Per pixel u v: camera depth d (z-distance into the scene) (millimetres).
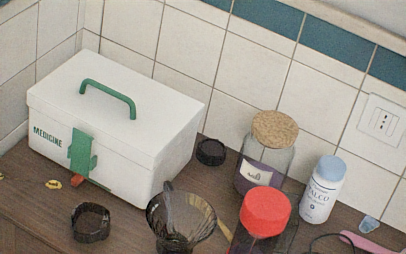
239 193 1267
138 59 1382
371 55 1128
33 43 1260
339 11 1107
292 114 1270
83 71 1255
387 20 1090
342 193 1308
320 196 1207
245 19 1211
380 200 1272
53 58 1354
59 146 1219
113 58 1413
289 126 1207
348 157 1258
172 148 1182
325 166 1185
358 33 1104
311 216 1241
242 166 1235
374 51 1122
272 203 1035
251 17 1203
